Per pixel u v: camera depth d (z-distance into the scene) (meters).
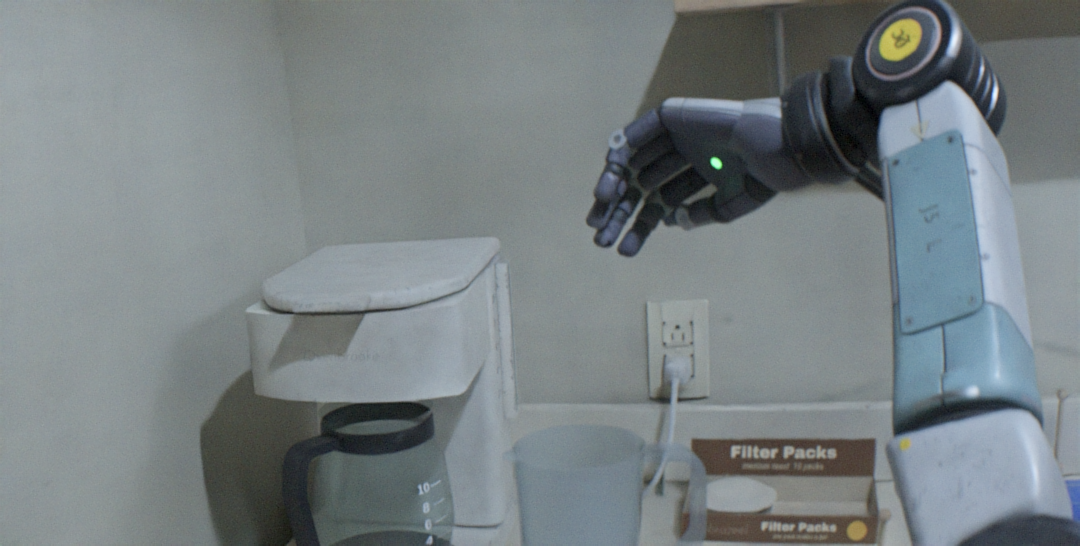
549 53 1.164
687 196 0.659
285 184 1.320
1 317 0.848
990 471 0.334
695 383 1.140
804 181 0.550
